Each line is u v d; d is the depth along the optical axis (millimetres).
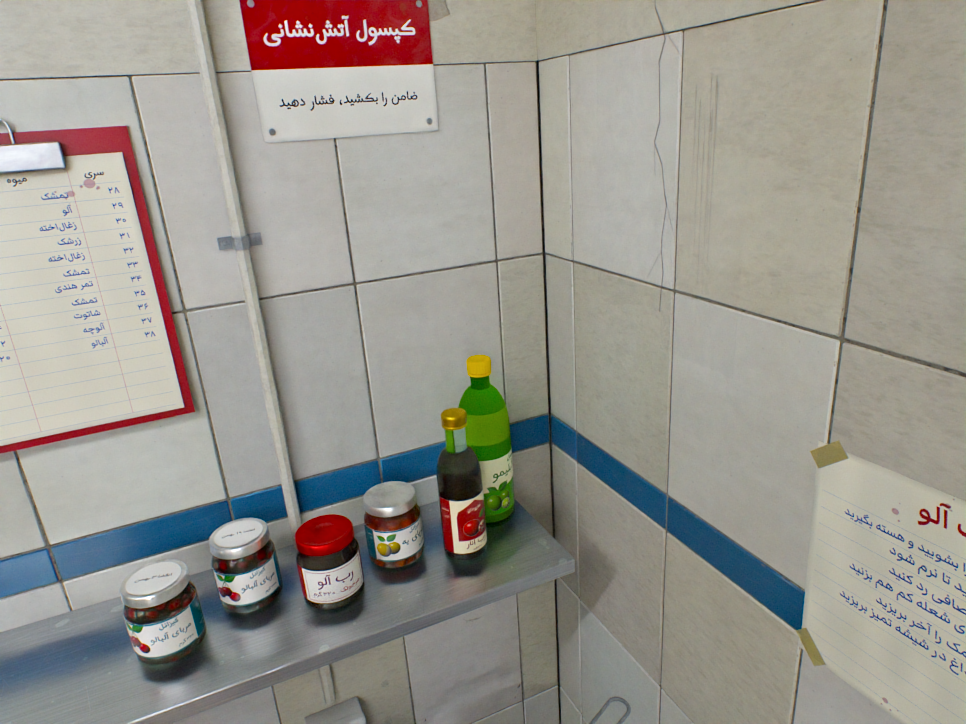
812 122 509
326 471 890
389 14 753
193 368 778
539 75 849
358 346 857
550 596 1135
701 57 597
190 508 828
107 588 811
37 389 705
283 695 964
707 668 779
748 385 626
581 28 749
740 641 714
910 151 447
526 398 993
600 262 810
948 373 454
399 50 769
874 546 535
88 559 791
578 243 847
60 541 772
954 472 463
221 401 803
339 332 840
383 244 831
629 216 739
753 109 556
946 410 459
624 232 754
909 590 514
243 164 737
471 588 787
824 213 515
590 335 865
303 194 773
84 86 657
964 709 492
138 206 701
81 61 650
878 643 550
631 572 893
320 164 772
